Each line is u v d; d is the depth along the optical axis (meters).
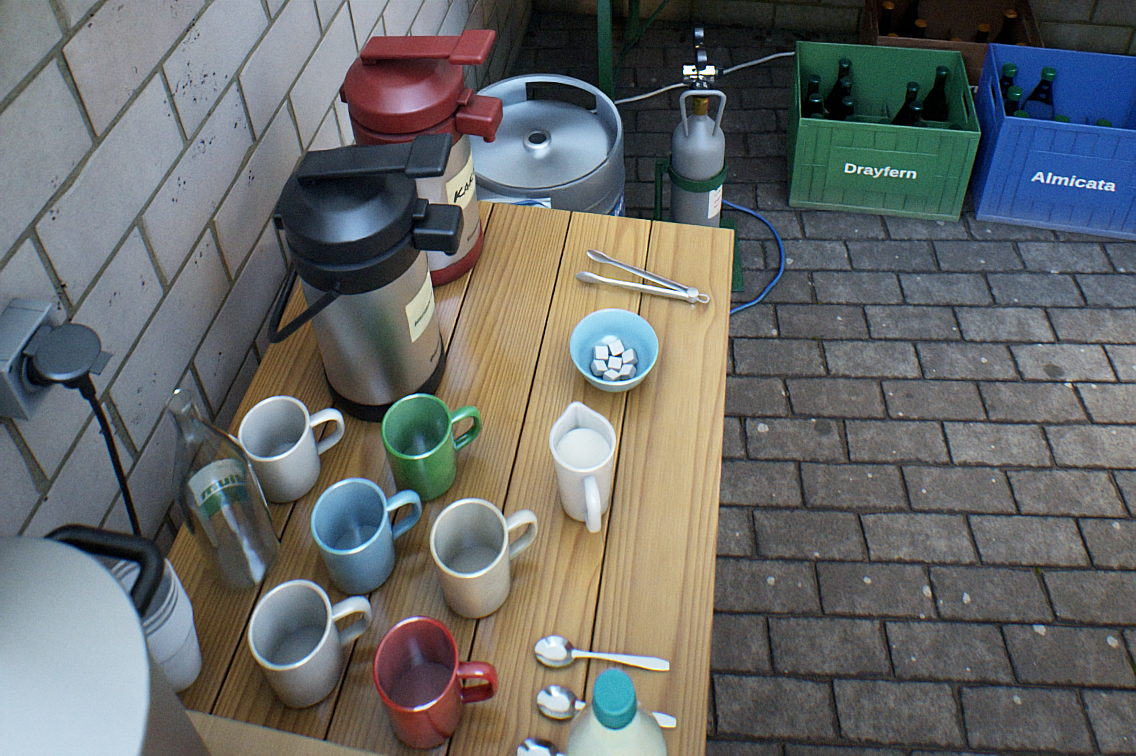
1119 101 2.483
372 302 1.125
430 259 1.379
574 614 1.053
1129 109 2.489
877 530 1.865
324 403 1.271
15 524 0.966
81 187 1.029
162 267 1.192
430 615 1.060
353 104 1.253
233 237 1.359
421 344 1.213
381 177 1.112
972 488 1.919
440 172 1.051
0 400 0.906
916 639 1.713
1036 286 2.286
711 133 2.162
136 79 1.111
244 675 1.023
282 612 1.020
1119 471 1.930
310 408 1.266
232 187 1.351
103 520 1.113
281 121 1.480
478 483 1.174
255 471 1.134
